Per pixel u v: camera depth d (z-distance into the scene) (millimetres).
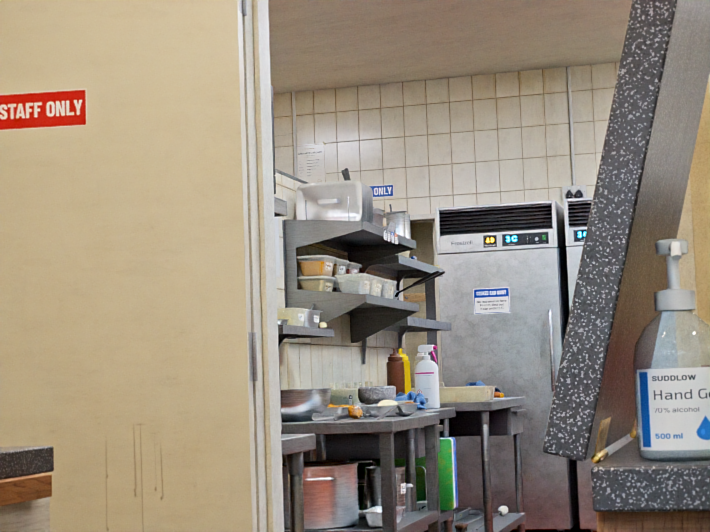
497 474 7906
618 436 1405
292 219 5376
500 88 8933
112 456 2819
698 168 2646
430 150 9026
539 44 8201
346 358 6138
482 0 7194
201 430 2799
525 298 7937
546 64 8740
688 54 1336
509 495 7880
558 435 1119
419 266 6637
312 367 5641
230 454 2788
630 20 1128
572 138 8758
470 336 8006
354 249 6235
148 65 2875
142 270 2842
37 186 2886
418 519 4863
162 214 2846
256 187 2922
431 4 7236
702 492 1086
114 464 2817
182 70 2865
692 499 1088
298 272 5531
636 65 1124
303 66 8558
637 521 1122
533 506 7839
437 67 8716
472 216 8069
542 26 7777
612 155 1124
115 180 2865
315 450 5616
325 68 8634
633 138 1121
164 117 2862
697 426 1129
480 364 7978
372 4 7196
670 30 1120
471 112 8972
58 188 2880
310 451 5317
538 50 8353
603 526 1129
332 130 9215
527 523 7841
